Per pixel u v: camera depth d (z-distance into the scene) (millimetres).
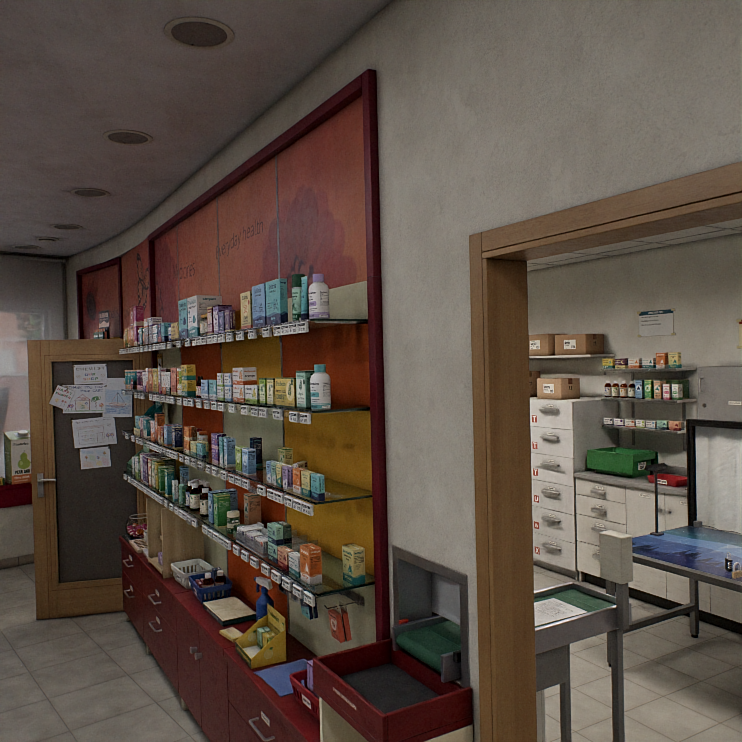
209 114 3201
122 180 4289
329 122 2648
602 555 2402
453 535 2034
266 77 2805
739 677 3956
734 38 1254
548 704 3702
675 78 1360
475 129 1891
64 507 5180
